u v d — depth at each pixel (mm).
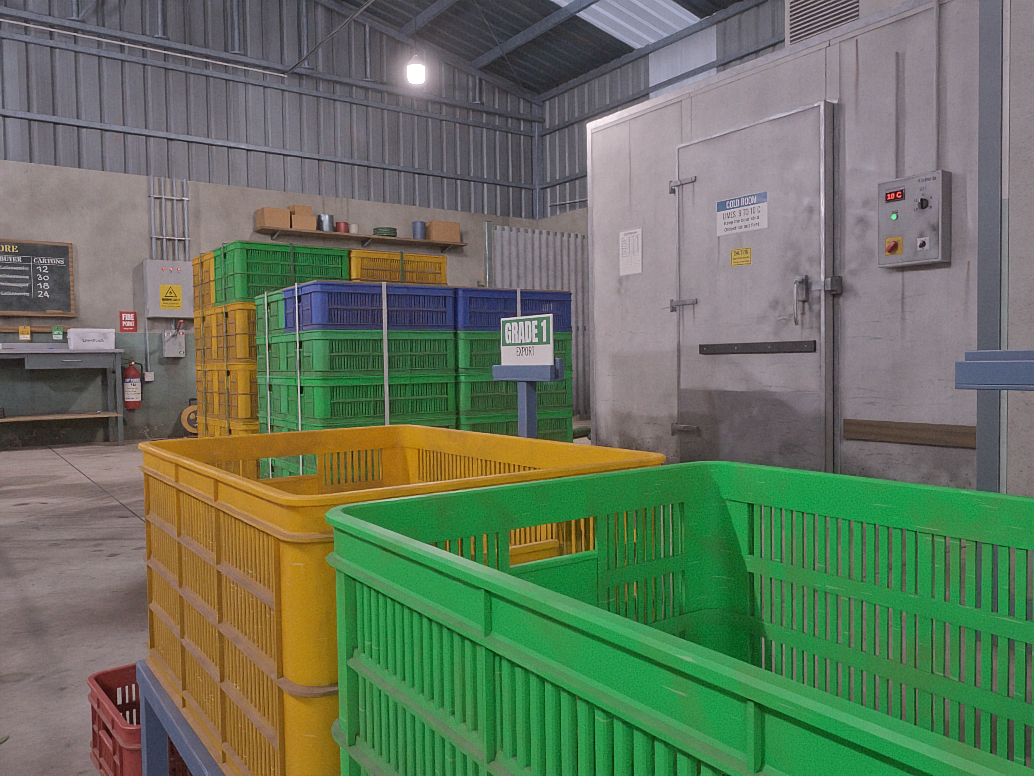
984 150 1934
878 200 3958
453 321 3322
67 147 7622
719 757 268
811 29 4893
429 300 3506
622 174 5577
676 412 5240
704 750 273
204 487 827
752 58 7954
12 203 7264
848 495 676
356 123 9319
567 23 8964
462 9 9014
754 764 257
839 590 686
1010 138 1894
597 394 5874
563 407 3639
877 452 4110
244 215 8469
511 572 658
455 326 3356
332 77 8965
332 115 9146
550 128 10501
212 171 8417
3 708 1682
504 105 10520
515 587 364
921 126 3868
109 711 1302
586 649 330
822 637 703
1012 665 1828
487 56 9847
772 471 738
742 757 264
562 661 344
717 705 273
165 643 1009
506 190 10564
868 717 226
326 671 630
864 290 4137
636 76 9276
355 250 4287
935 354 3851
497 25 9269
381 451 1309
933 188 3737
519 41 9296
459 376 3351
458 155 10142
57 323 7491
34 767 1431
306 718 630
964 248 3724
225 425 4154
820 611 703
